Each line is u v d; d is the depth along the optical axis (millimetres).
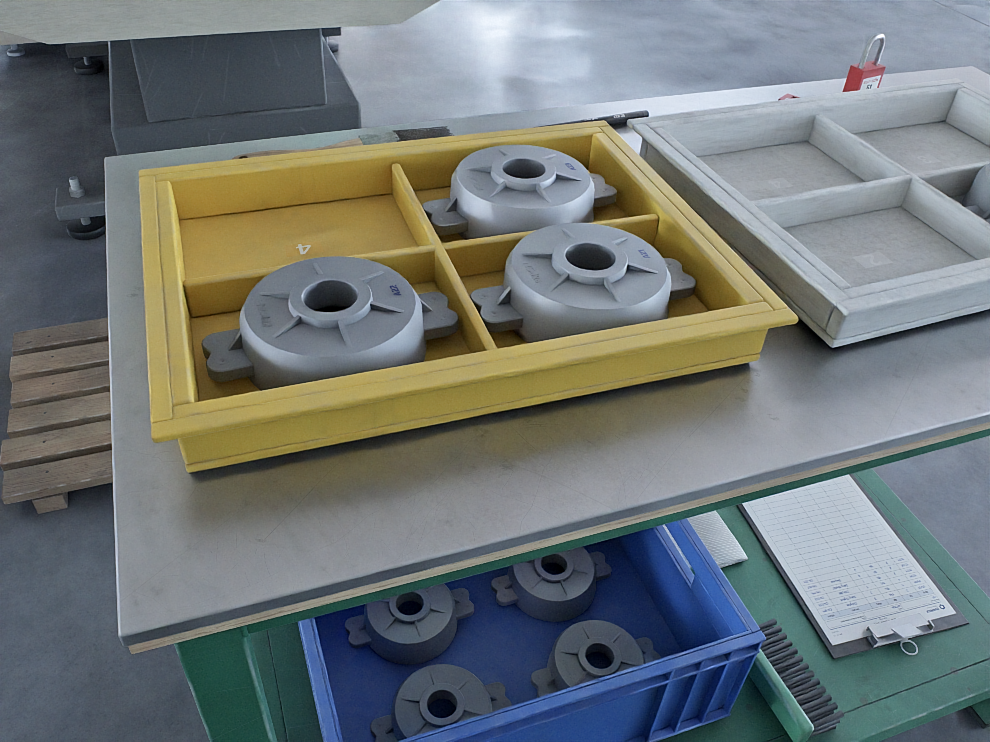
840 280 632
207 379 577
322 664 924
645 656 1123
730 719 1097
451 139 779
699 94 1018
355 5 1836
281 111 2104
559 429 573
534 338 609
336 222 737
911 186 787
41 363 1717
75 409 1622
